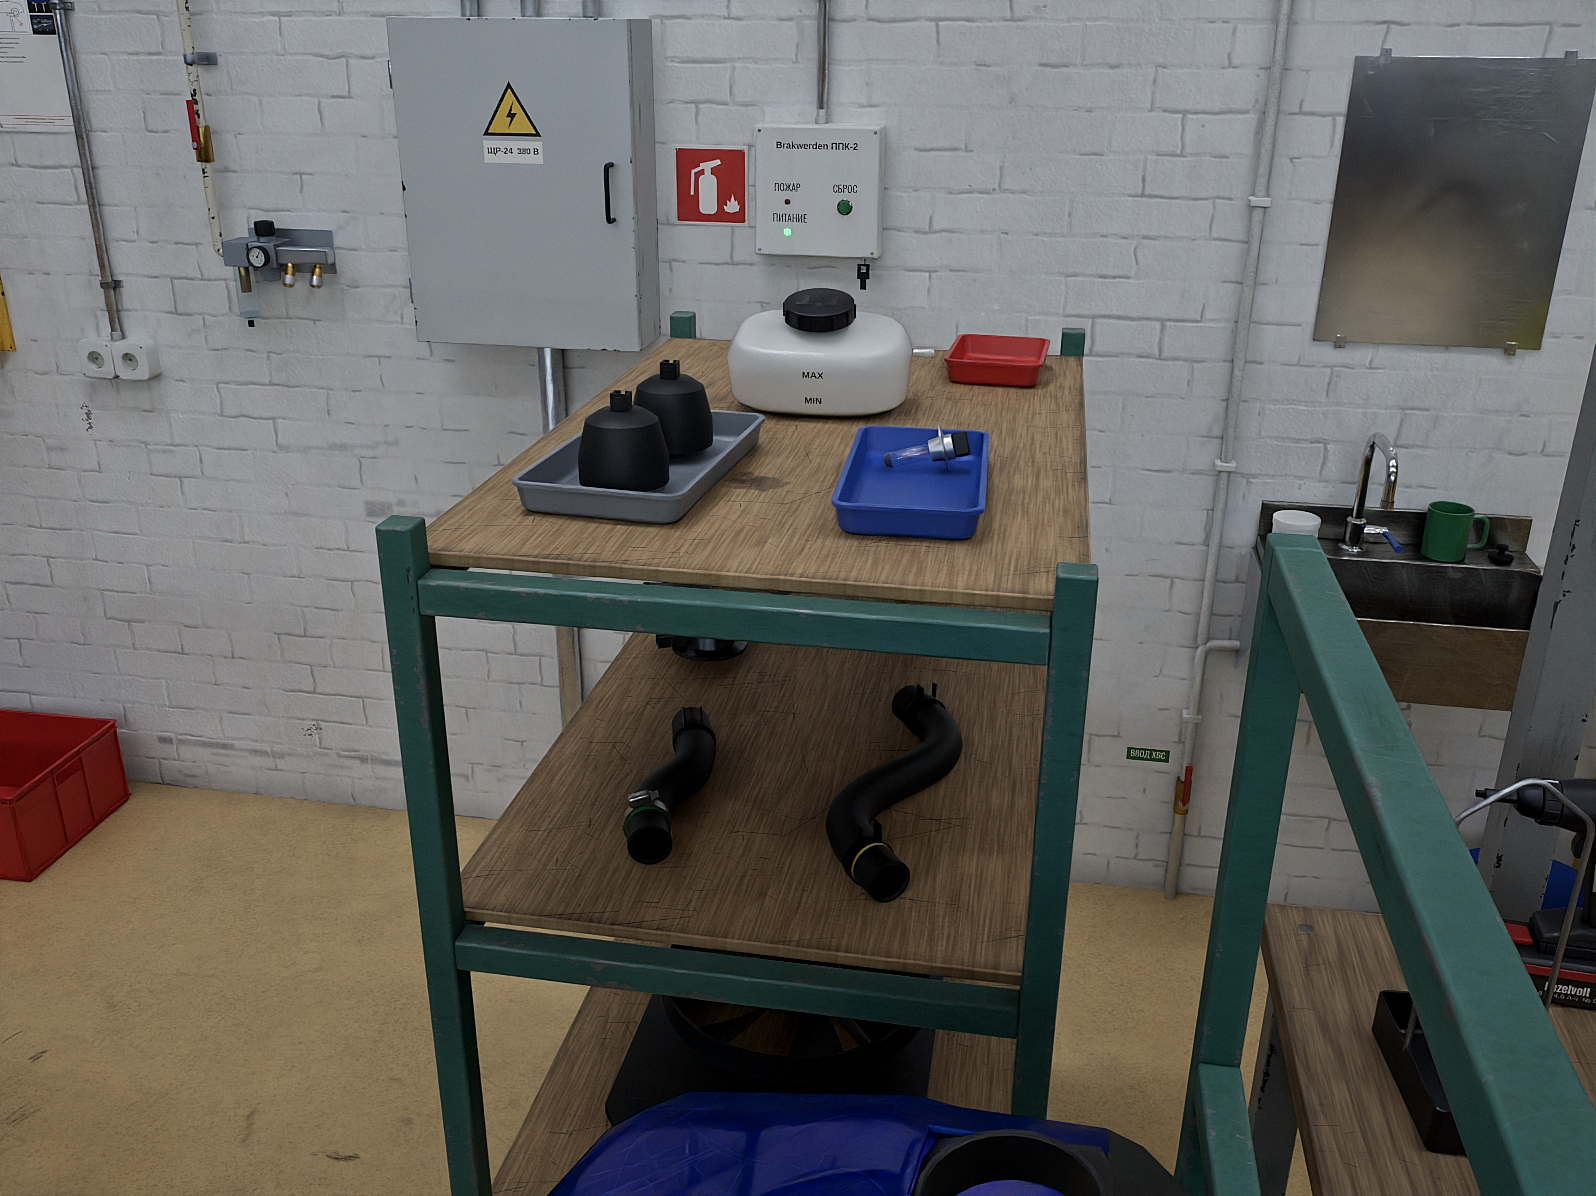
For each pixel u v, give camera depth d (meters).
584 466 1.207
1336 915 1.594
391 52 2.566
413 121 2.606
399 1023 2.684
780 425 1.463
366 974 2.821
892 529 1.138
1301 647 0.733
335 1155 2.370
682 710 1.511
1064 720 1.029
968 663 1.722
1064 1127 0.774
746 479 1.287
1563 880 2.763
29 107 2.898
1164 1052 2.625
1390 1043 1.353
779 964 1.188
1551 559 1.514
